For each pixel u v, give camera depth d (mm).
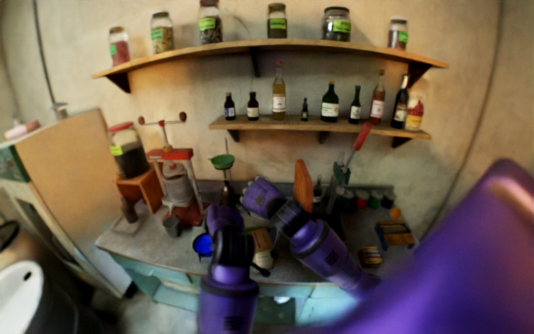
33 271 565
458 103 730
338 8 531
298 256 479
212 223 521
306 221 504
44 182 646
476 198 80
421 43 632
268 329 1137
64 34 719
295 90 864
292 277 696
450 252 53
